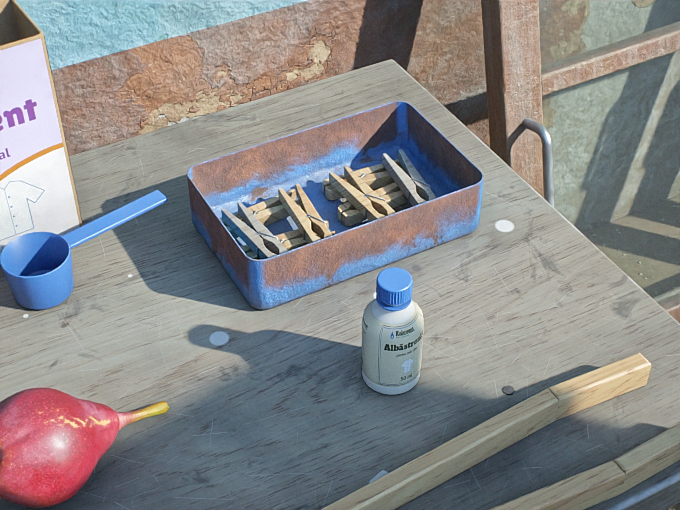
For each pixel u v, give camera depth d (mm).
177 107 1047
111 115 1016
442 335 765
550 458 687
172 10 982
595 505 662
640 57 1140
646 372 720
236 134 940
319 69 1103
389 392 722
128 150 924
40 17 925
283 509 660
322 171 892
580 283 803
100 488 672
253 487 672
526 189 883
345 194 851
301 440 699
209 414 714
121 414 689
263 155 853
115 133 1030
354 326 772
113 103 1010
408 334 690
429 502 664
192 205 830
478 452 675
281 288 772
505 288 800
